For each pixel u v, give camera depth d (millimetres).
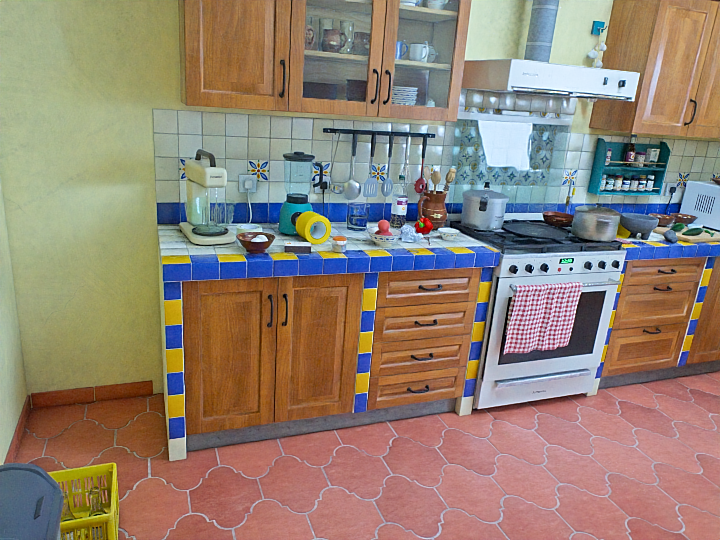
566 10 3033
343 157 2838
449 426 2806
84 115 2380
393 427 2761
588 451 2691
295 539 2032
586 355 3029
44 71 2280
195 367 2296
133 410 2732
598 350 3050
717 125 3255
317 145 2771
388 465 2476
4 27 2188
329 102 2402
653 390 3335
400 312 2569
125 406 2760
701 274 3224
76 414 2665
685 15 2924
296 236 2607
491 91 3017
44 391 2686
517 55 3014
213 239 2341
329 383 2555
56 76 2300
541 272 2729
